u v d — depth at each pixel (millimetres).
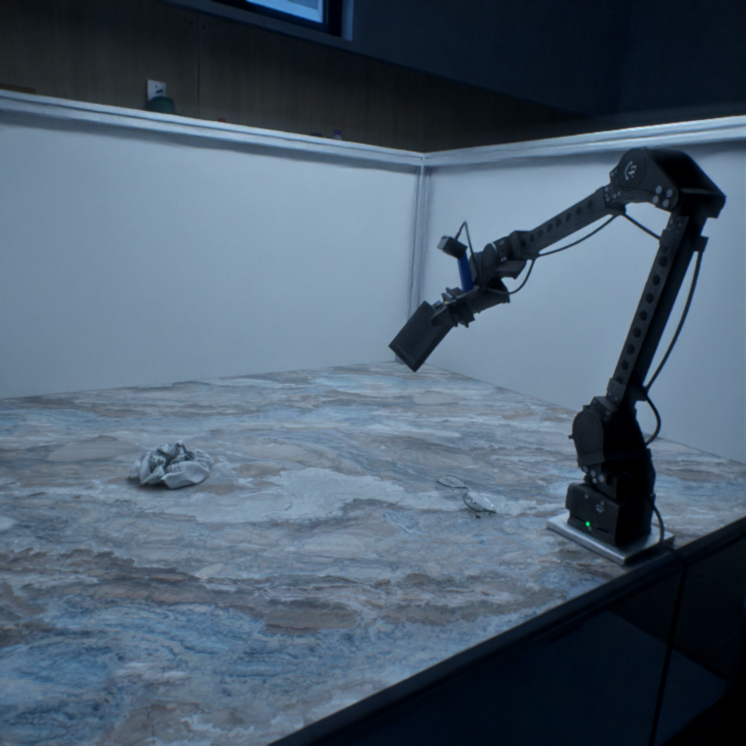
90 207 1532
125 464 1150
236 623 708
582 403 1654
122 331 1642
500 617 745
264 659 651
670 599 2109
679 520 1035
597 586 823
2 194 1420
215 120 2485
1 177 1412
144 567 812
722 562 2377
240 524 942
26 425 1335
